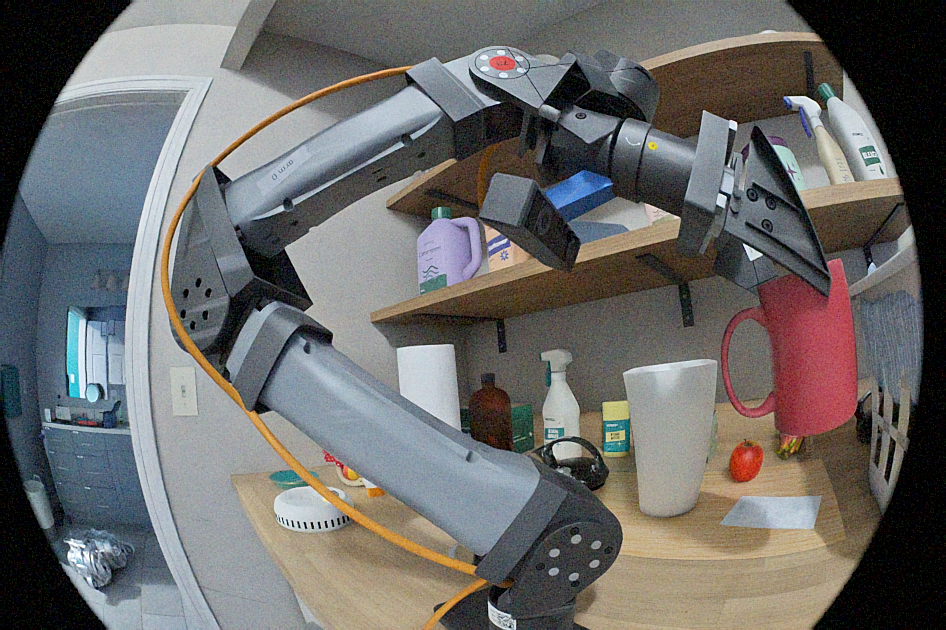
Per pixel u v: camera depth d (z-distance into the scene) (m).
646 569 0.257
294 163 0.202
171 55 0.521
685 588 0.198
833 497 0.176
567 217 0.238
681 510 0.345
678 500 0.347
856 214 0.209
